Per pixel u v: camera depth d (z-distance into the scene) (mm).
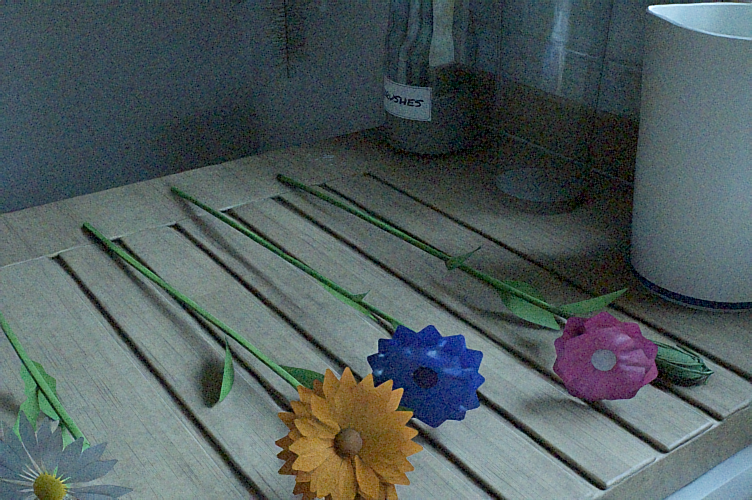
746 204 568
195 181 826
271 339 583
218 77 1397
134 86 1322
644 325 606
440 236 721
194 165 1431
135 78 1318
